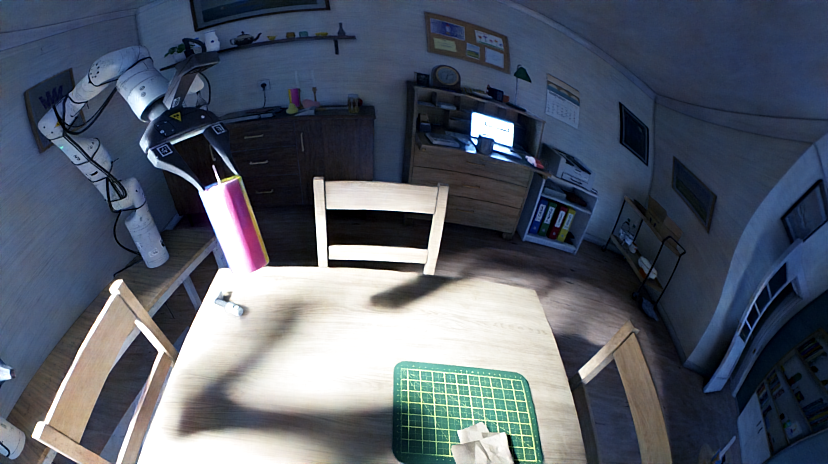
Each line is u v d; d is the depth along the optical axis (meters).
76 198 1.370
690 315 1.139
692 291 1.023
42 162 0.992
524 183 1.585
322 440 0.567
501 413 0.556
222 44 1.231
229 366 0.666
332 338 0.679
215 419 0.607
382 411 0.584
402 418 0.571
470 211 1.920
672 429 1.151
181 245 1.058
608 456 1.175
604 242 2.009
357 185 0.796
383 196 0.813
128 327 0.678
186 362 0.684
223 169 1.924
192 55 0.206
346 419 0.583
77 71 0.720
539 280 1.797
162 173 2.124
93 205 1.530
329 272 0.790
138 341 1.791
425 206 0.815
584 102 0.856
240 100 1.724
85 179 1.380
